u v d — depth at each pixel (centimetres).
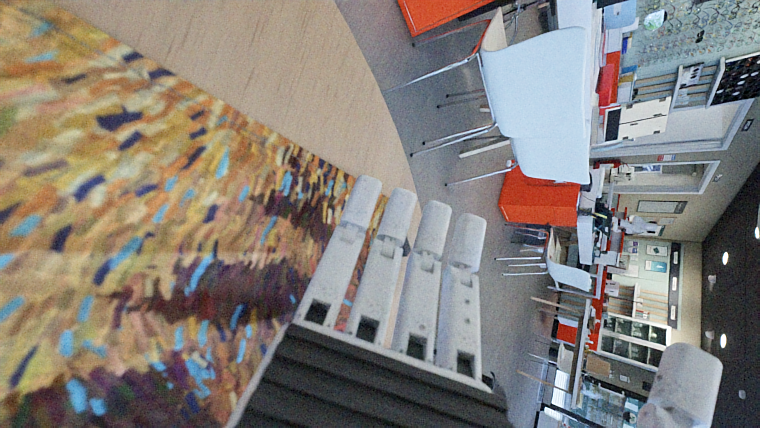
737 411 388.9
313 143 14.7
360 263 18.2
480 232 13.8
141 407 10.0
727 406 418.8
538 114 100.7
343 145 16.3
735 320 427.9
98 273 8.8
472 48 196.5
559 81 87.3
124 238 9.2
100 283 8.9
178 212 10.3
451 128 184.2
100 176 8.7
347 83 16.1
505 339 346.0
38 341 8.0
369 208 13.4
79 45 8.1
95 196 8.6
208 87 10.8
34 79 7.5
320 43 14.4
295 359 7.3
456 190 199.0
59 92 7.9
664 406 9.9
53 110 7.8
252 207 12.4
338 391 7.0
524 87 95.7
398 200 13.8
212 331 11.7
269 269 13.4
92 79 8.4
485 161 236.4
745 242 427.1
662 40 325.5
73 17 8.0
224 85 11.2
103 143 8.7
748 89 329.7
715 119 433.0
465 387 8.3
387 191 19.8
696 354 10.4
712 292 532.2
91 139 8.5
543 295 534.0
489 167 245.1
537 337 528.2
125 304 9.4
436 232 13.5
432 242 13.2
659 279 636.6
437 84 165.4
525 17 281.8
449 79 175.8
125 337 9.5
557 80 87.5
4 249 7.4
